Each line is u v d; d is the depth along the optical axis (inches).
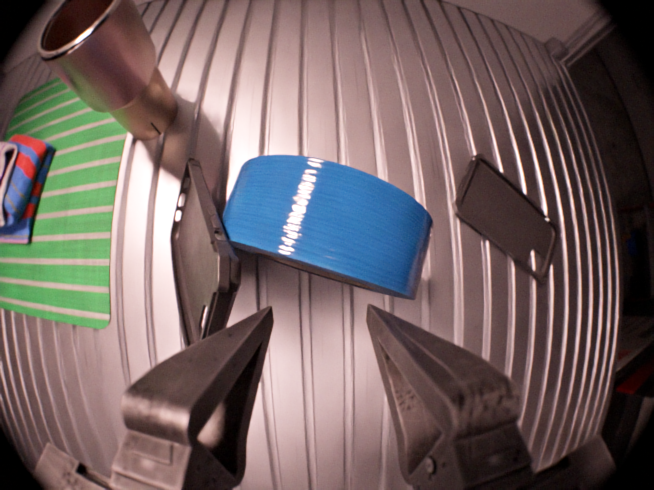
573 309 11.04
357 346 9.92
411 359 2.82
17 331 8.19
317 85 11.02
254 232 5.03
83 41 3.47
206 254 6.09
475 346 10.30
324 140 10.72
